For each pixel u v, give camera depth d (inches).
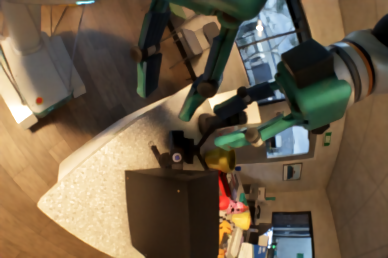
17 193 12.64
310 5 35.73
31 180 16.21
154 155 10.78
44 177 19.22
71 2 5.64
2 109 12.07
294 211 90.30
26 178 15.28
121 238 6.56
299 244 147.85
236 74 76.98
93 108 34.43
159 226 5.63
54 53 18.38
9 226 9.04
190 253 4.34
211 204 6.53
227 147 5.91
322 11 34.22
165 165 11.11
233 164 18.15
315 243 55.94
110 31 39.61
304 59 2.74
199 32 70.51
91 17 31.65
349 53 2.04
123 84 45.03
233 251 22.76
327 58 2.22
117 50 42.90
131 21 48.88
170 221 5.28
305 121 3.84
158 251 5.41
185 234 4.69
